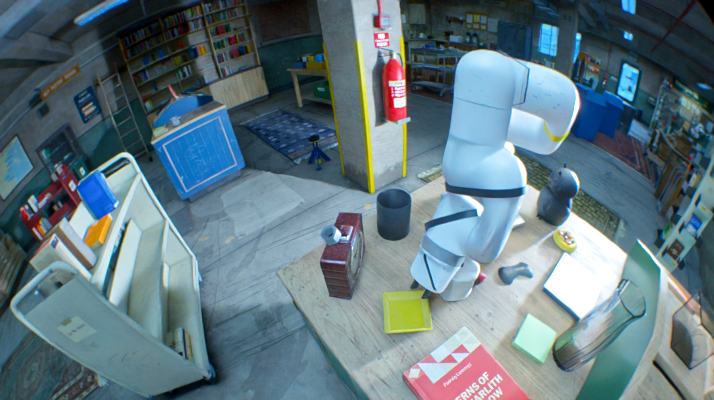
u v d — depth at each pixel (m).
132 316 0.867
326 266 0.453
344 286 0.489
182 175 2.213
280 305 1.500
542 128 0.358
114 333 0.647
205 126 2.080
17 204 2.470
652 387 0.153
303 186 2.310
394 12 1.186
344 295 0.512
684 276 0.967
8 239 2.079
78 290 0.489
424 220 0.646
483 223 0.313
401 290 0.519
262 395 1.145
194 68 4.008
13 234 2.587
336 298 0.526
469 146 0.281
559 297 0.423
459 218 0.355
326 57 1.530
